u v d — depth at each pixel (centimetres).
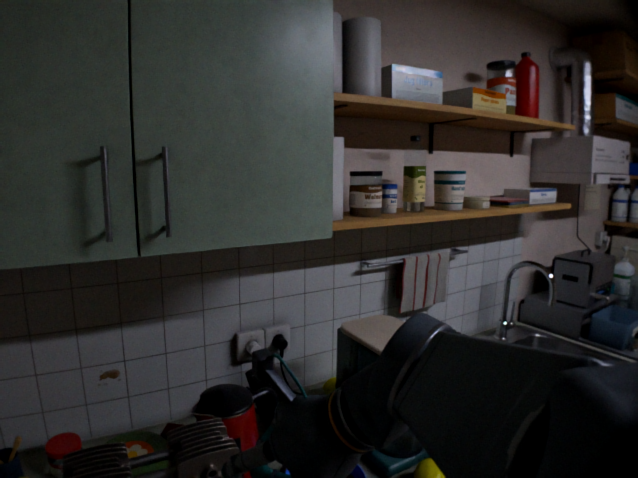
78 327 90.1
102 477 50.3
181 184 65.6
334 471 31.8
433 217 106.7
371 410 28.4
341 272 121.1
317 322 119.5
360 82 97.0
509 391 11.2
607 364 8.7
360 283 124.9
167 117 63.3
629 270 177.6
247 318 109.0
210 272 102.7
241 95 68.2
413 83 107.9
